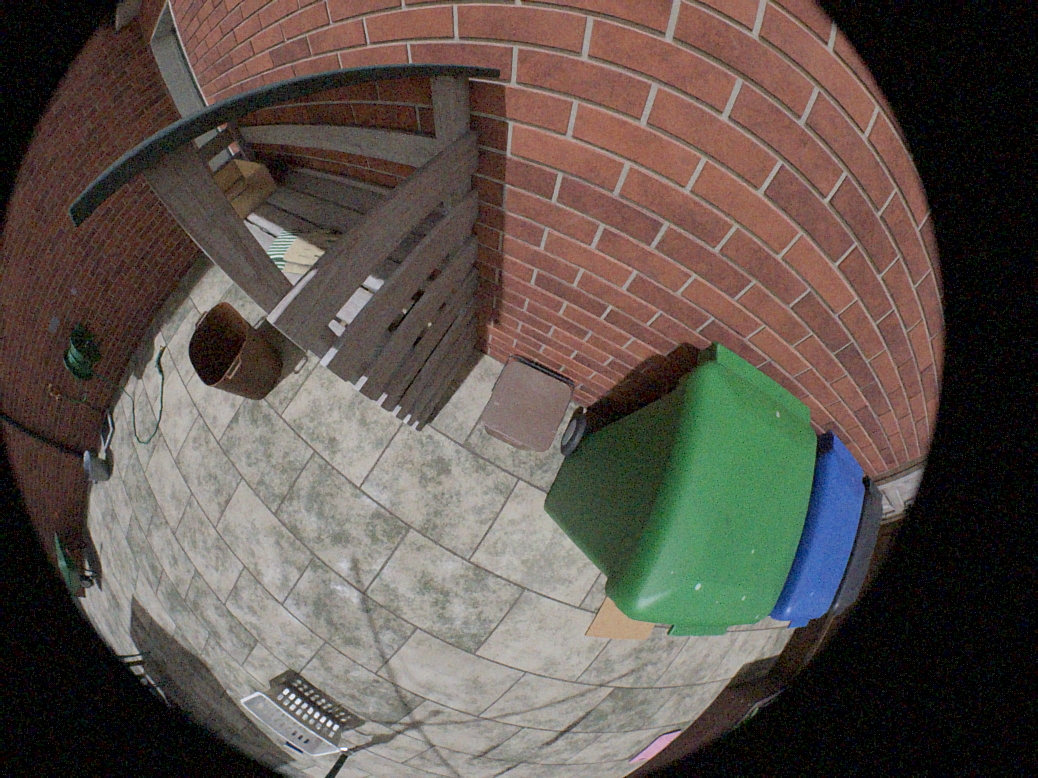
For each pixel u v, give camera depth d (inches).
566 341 36.92
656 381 32.09
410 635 31.61
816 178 5.98
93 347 36.92
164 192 4.90
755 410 13.11
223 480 43.46
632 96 11.13
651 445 19.34
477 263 34.03
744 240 12.93
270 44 16.21
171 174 4.83
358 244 14.58
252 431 49.18
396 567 38.39
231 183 35.02
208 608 26.07
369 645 29.66
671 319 23.02
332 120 24.62
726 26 4.02
